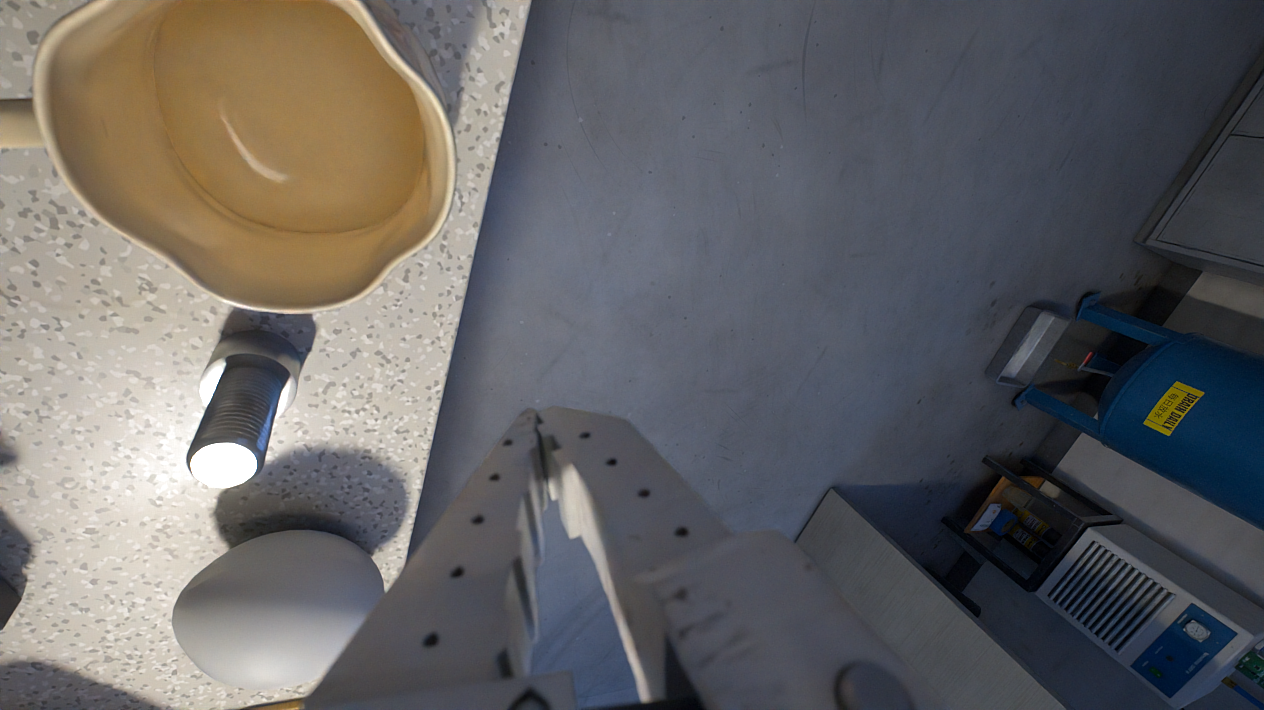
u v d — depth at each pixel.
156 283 0.189
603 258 1.234
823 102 1.263
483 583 0.072
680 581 0.059
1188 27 1.620
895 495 2.277
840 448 1.957
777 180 1.316
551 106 1.040
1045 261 1.901
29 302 0.178
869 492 2.183
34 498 0.207
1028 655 2.546
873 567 1.843
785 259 1.442
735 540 0.068
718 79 1.141
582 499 0.094
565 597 1.754
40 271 0.176
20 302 0.178
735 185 1.277
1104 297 2.172
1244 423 1.648
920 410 2.043
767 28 1.130
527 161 1.070
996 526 2.477
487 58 0.196
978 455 2.395
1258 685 1.937
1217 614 1.767
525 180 1.086
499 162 1.051
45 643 0.235
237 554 0.220
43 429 0.197
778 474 1.886
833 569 1.968
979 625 1.558
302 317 0.213
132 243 0.182
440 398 0.253
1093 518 2.153
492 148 0.211
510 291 1.185
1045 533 2.422
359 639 0.066
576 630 1.861
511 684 0.054
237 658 0.204
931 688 1.624
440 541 0.080
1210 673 1.766
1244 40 1.749
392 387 0.241
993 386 2.166
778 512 1.998
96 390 0.198
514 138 1.041
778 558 0.061
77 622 0.236
